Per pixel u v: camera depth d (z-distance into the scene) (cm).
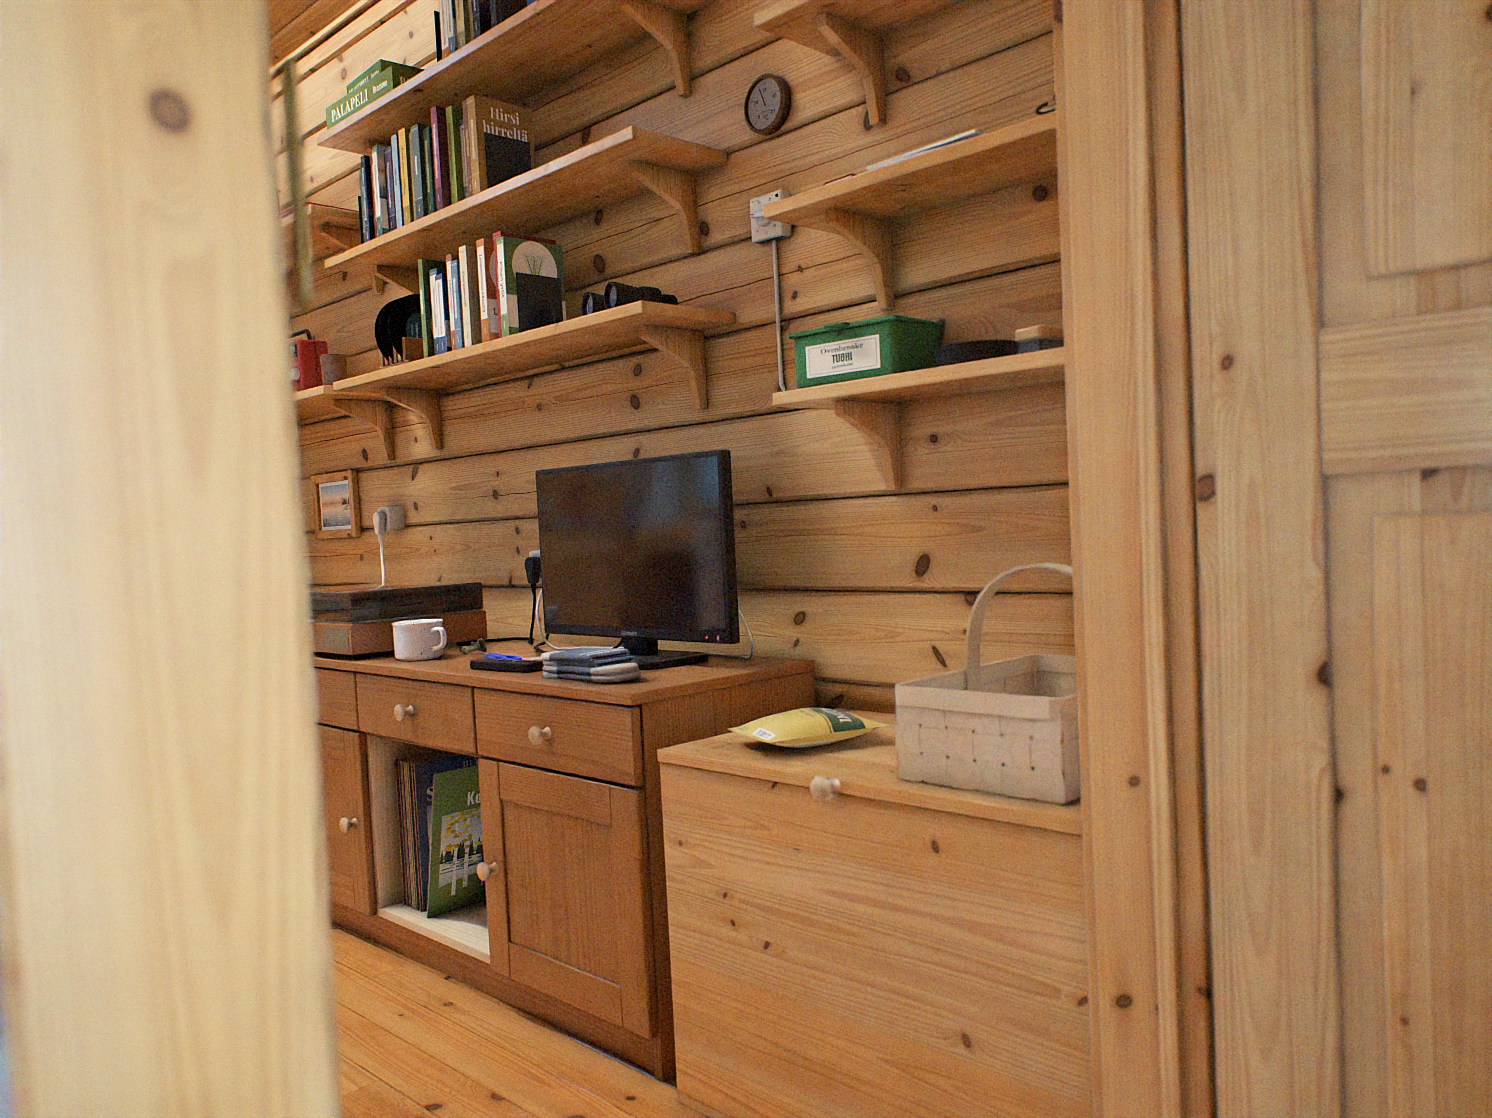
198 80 43.3
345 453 331.8
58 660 39.9
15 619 39.0
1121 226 110.9
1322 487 95.9
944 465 185.0
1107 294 112.3
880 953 143.6
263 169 45.0
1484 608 88.7
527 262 233.6
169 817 42.4
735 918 162.1
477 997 217.1
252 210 44.7
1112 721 115.0
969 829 132.8
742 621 200.1
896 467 190.2
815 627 207.2
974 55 176.5
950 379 160.5
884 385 168.7
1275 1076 101.5
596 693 182.0
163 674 42.3
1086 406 114.7
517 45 229.5
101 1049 40.8
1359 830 96.4
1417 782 92.7
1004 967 130.6
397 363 270.5
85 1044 40.5
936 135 181.9
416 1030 204.1
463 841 239.2
